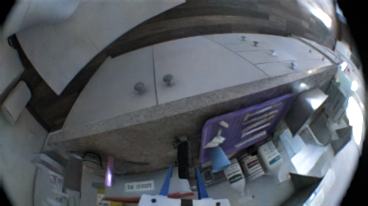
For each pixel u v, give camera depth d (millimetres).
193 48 585
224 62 422
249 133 363
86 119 321
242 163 554
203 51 533
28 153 616
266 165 485
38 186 494
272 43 593
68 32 153
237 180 472
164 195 130
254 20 835
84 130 230
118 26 188
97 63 904
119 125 224
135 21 190
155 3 172
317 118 616
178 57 518
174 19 801
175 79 382
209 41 655
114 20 177
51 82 211
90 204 525
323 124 532
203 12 781
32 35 95
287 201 315
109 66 653
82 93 475
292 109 333
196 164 465
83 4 126
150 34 856
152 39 890
